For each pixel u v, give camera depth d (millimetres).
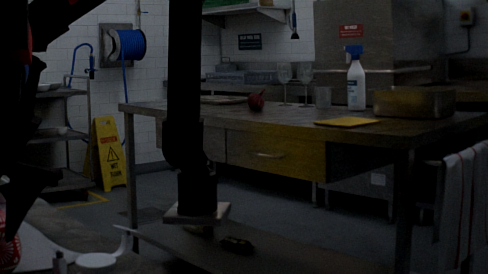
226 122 2167
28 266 625
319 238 3135
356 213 3567
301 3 4894
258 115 2206
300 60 4887
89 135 4260
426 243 2837
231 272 2173
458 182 1499
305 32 4848
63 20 849
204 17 5588
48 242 718
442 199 1507
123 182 4610
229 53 5683
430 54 3538
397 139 1531
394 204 3269
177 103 829
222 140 2203
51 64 4724
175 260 2905
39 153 4588
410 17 3415
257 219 3610
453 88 1799
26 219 827
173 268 2786
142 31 4970
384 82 3316
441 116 1760
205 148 2291
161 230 2775
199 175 805
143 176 5050
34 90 868
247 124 2068
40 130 4520
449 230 1481
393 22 3296
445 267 1481
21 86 614
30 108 874
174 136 821
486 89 2996
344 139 1693
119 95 5080
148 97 5255
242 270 2188
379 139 1584
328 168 1772
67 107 4776
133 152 2840
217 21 5679
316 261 2228
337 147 1795
